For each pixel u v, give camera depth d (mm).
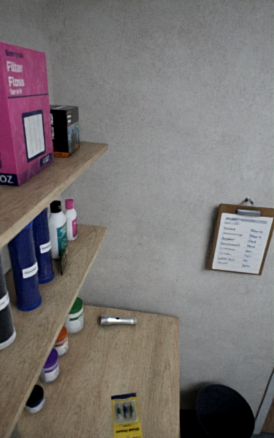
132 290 1426
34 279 720
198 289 1372
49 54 1023
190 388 1668
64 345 1129
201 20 931
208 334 1480
